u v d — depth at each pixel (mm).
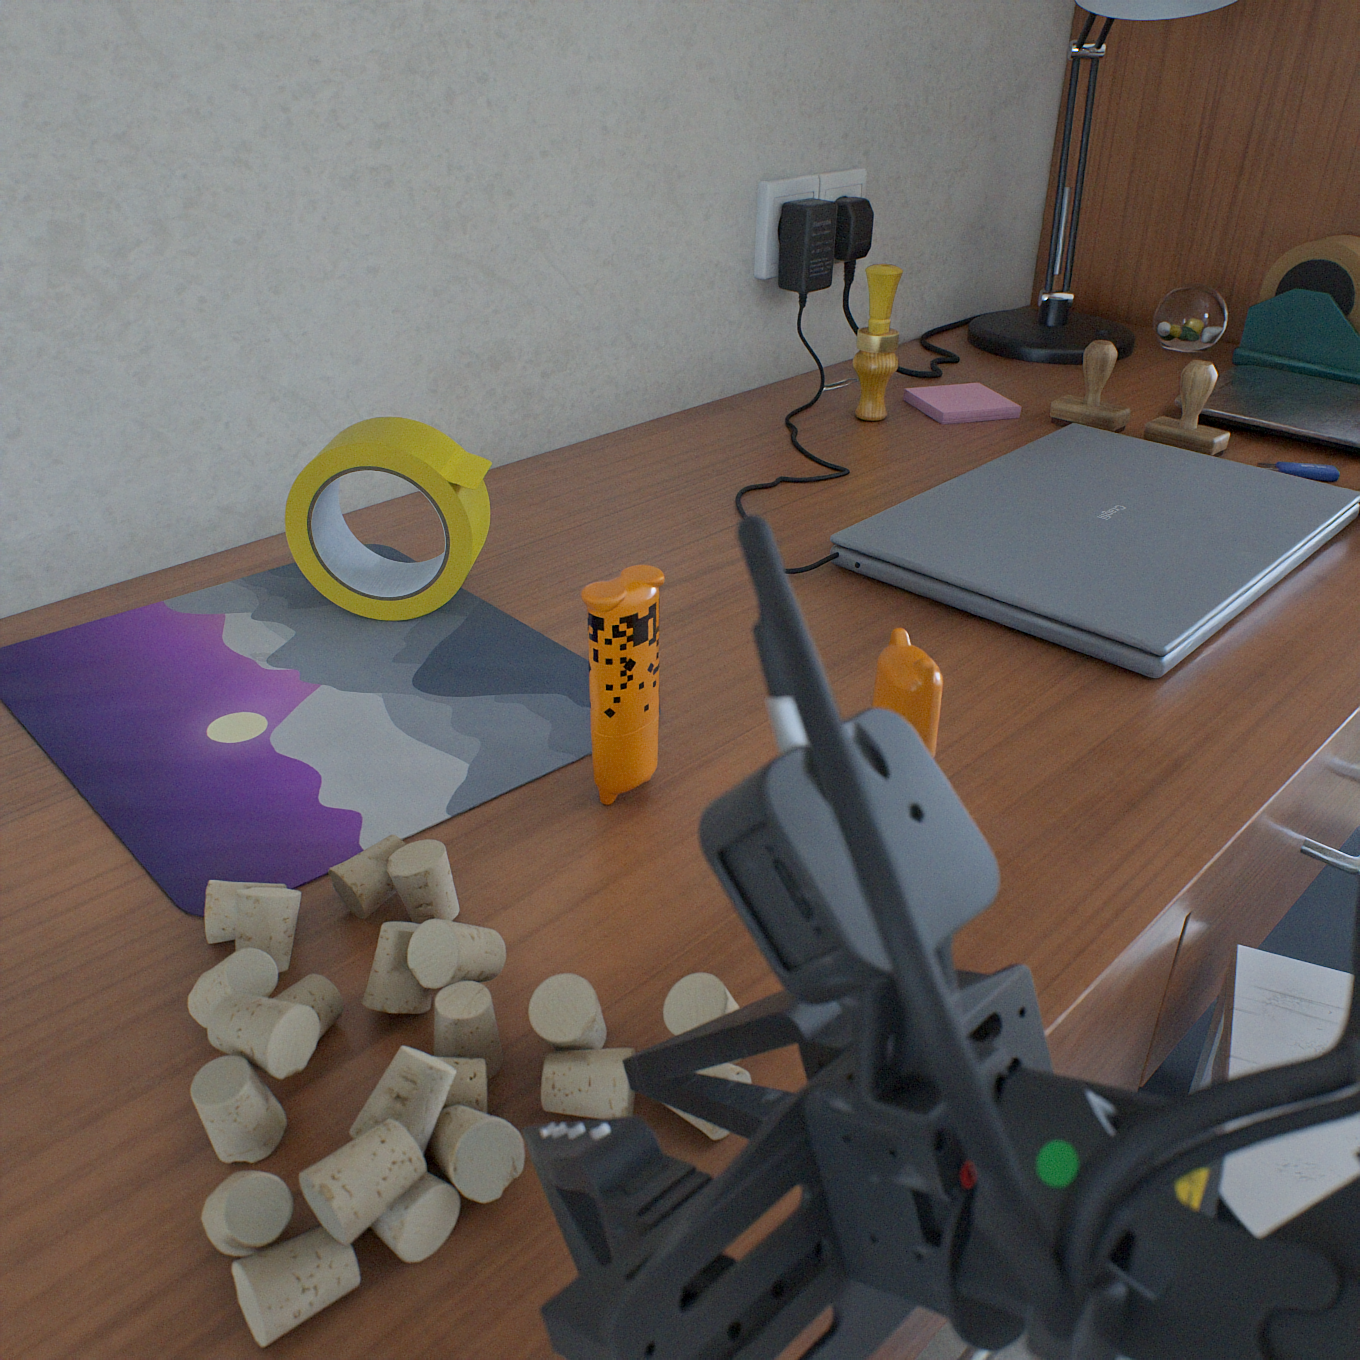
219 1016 410
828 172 1123
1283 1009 577
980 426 1072
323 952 489
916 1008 176
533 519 877
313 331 817
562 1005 423
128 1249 375
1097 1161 195
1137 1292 212
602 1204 283
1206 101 1268
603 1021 438
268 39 730
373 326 848
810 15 1046
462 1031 421
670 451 1006
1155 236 1350
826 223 1084
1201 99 1271
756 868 245
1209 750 626
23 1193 391
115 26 669
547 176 909
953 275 1341
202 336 764
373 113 794
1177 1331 205
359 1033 452
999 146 1317
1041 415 1101
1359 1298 193
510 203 894
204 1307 359
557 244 937
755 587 221
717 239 1060
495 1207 389
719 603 764
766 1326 261
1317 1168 499
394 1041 449
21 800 575
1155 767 612
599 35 898
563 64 885
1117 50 1311
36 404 708
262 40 728
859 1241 271
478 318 909
